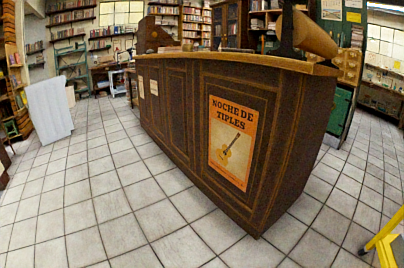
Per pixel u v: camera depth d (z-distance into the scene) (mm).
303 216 974
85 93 3750
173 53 994
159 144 1737
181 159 1381
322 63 819
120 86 3696
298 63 433
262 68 573
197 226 952
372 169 1331
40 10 1893
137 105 2514
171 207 1080
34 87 1318
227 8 2517
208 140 984
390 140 1960
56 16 2399
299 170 783
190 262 723
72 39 3123
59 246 602
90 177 1247
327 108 772
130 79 2675
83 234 746
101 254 663
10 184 866
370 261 516
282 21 438
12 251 395
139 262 680
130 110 2833
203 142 1047
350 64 1357
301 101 493
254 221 833
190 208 1083
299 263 665
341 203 1014
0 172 785
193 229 929
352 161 1508
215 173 1019
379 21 2471
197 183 1244
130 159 1550
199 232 911
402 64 2364
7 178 878
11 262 336
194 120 1047
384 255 392
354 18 1305
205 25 5327
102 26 3576
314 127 693
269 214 752
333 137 1755
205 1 4894
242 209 893
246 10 2386
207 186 1133
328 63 788
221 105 811
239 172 834
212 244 836
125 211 996
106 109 2921
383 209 832
